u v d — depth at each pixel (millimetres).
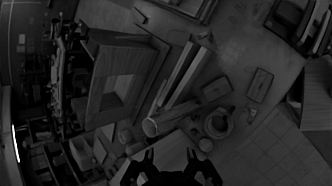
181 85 543
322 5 216
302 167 804
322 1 210
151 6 674
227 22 471
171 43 633
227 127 524
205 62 531
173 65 642
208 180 163
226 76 493
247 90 464
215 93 514
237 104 492
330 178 519
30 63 2966
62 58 1745
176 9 474
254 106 453
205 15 454
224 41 491
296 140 874
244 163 1207
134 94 728
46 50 1931
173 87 597
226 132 484
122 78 827
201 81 572
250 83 455
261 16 389
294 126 892
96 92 523
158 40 653
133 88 689
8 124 2025
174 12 542
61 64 1809
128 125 908
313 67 401
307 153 786
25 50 2801
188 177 159
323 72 367
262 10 381
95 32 493
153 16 675
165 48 634
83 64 2627
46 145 3471
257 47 421
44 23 2875
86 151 2306
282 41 360
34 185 2270
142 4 710
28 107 3817
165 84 645
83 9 3067
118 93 872
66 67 1942
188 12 448
